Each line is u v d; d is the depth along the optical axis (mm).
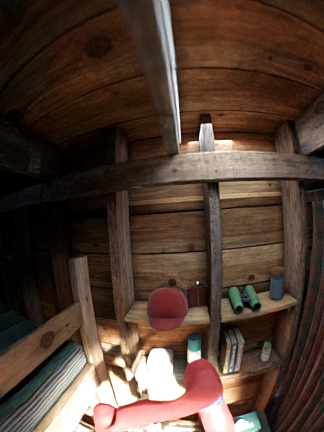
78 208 808
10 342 381
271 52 233
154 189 743
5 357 171
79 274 559
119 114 536
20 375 190
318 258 421
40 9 100
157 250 737
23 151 445
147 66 187
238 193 682
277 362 489
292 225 559
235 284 677
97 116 522
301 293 483
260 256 660
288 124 500
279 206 646
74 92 373
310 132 397
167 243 730
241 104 478
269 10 128
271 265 649
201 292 632
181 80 393
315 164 439
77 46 228
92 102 440
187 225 717
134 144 762
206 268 695
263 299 583
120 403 767
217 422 236
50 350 329
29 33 135
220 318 545
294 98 365
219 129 674
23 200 658
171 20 207
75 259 546
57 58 237
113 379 774
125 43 256
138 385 629
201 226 707
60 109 424
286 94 362
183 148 724
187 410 226
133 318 586
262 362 532
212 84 401
